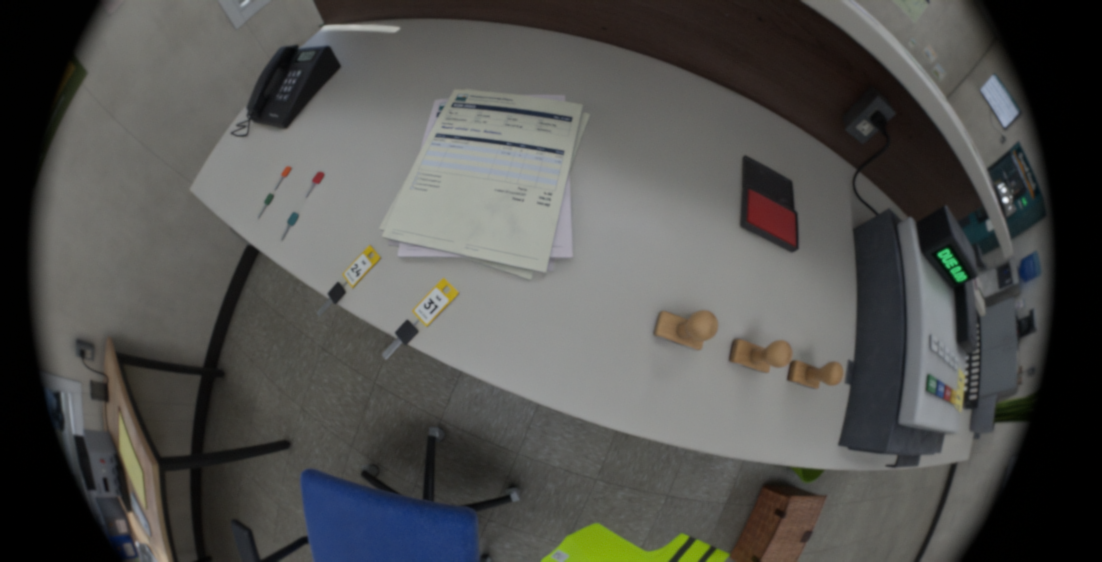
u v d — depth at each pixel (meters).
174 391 0.641
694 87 0.466
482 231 0.350
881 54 0.145
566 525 0.830
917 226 0.222
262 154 0.422
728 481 0.860
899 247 0.258
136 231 0.423
